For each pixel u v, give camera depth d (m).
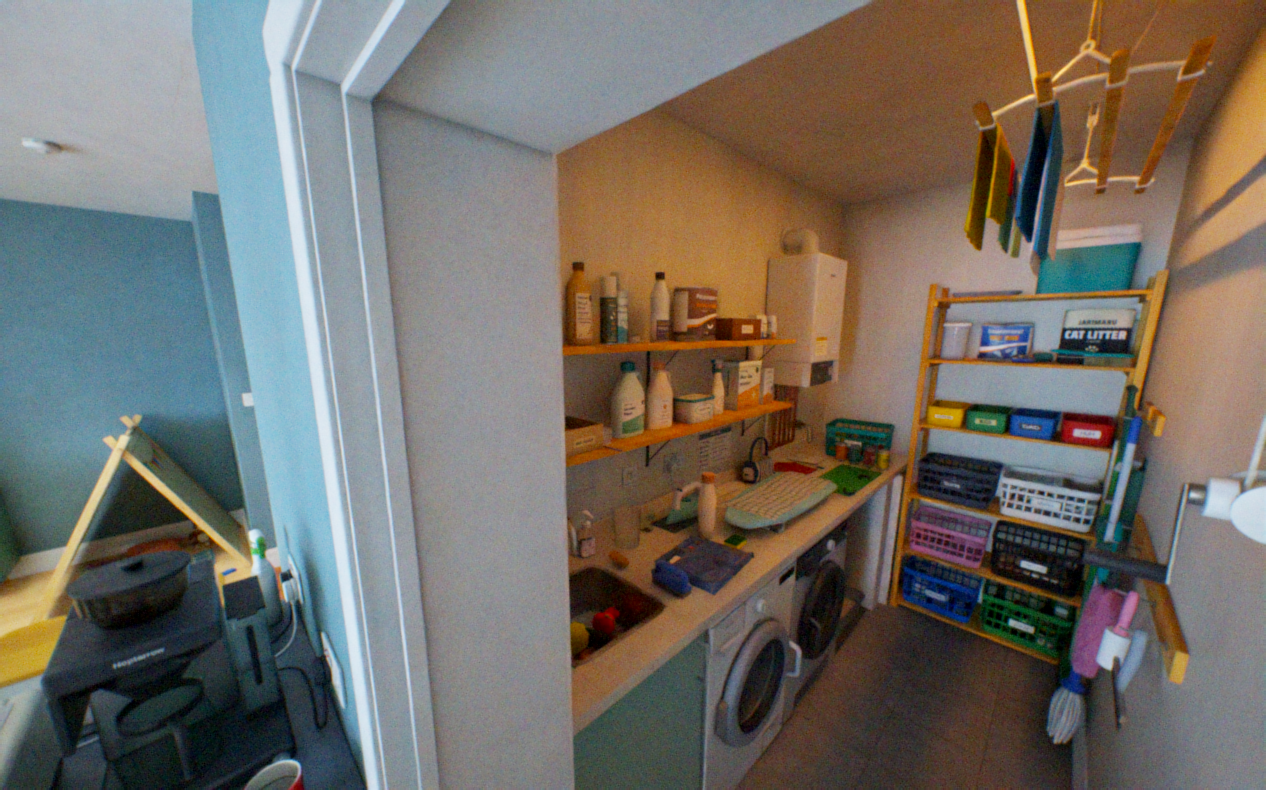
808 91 1.583
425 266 0.595
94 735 0.910
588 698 1.013
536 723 0.852
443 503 0.659
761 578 1.519
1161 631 0.998
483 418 0.685
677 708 1.322
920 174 2.434
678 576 1.385
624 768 1.175
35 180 2.534
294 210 0.508
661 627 1.254
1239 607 0.709
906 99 1.638
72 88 1.564
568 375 1.584
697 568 1.510
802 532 1.839
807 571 1.862
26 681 0.866
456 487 0.670
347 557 0.583
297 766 0.753
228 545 3.151
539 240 0.711
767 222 2.386
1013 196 1.474
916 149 2.095
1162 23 1.230
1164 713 0.949
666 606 1.351
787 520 1.804
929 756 1.821
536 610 0.813
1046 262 2.149
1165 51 1.355
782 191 2.452
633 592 1.444
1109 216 2.185
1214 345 1.103
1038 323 2.420
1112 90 1.002
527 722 0.835
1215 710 0.722
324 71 0.477
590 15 0.391
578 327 1.404
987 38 1.294
